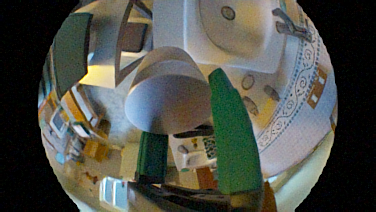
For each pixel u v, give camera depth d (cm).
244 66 24.1
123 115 140.7
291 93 23.3
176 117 7.4
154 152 8.4
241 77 28.5
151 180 6.8
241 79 29.0
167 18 15.6
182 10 14.6
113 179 142.2
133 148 179.7
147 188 5.0
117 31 19.5
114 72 29.3
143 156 7.3
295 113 21.3
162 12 14.3
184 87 5.3
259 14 15.3
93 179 105.1
